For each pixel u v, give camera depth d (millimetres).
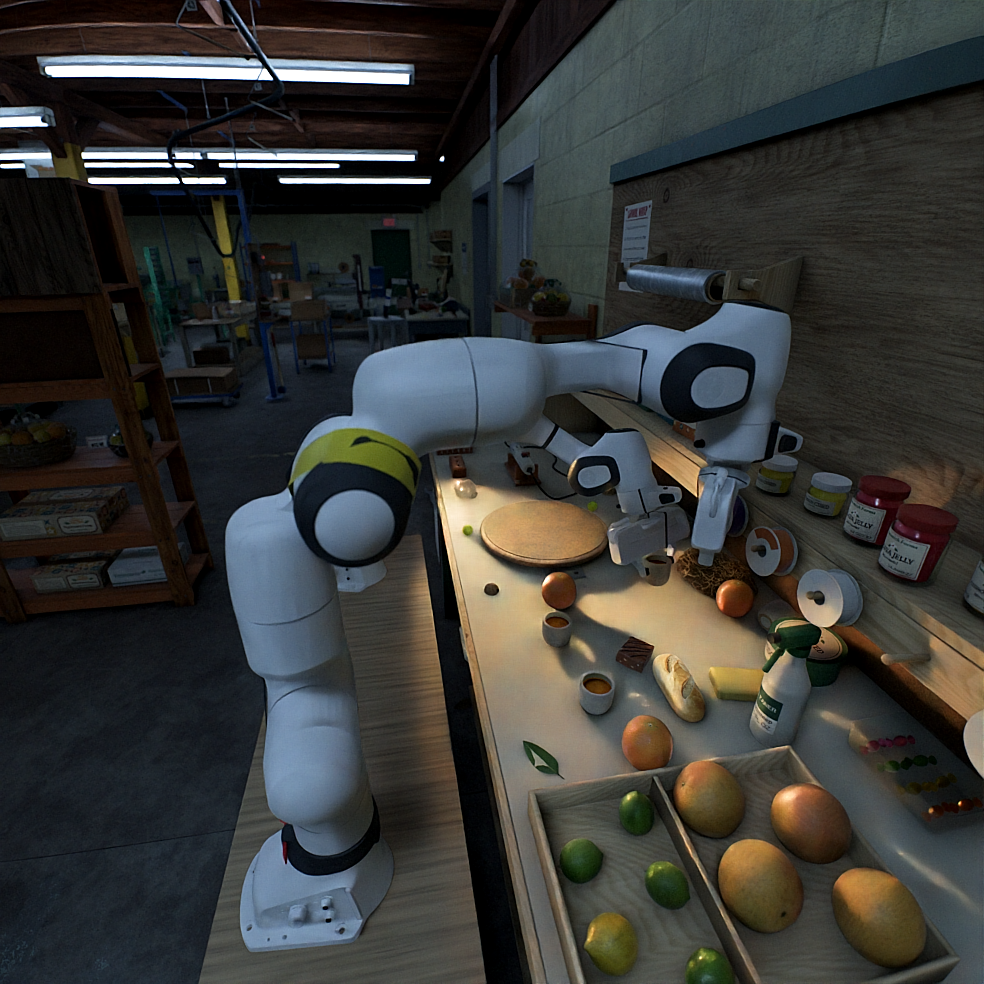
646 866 689
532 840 727
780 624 1051
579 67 2224
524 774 821
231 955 705
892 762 809
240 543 503
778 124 1086
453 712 2036
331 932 723
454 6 3125
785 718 827
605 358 656
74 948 1321
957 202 771
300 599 529
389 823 874
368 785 719
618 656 1037
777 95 1128
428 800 912
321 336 7415
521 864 701
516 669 1029
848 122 943
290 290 9917
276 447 4749
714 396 569
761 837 722
